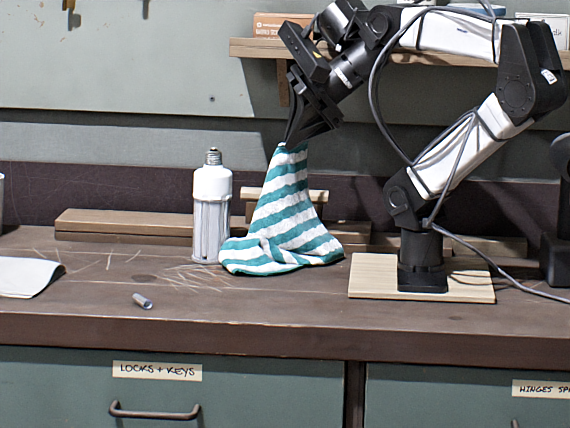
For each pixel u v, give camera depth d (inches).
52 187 92.35
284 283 80.31
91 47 91.01
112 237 87.78
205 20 90.57
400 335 72.69
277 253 83.08
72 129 92.23
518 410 73.31
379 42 81.02
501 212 91.25
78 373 74.13
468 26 77.71
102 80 91.15
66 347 74.07
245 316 73.93
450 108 90.36
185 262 83.99
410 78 90.31
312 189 91.64
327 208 91.70
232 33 90.56
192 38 90.69
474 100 90.26
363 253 85.65
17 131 92.39
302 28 82.71
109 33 90.89
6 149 92.52
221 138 91.87
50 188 92.36
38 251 85.31
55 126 92.26
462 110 90.34
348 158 91.63
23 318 73.45
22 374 74.26
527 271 84.61
